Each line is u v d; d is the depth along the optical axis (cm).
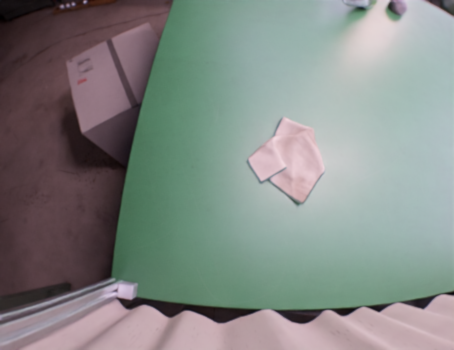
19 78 159.8
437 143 48.7
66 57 163.9
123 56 98.4
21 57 167.7
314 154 45.2
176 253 41.4
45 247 122.6
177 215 43.3
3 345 11.7
